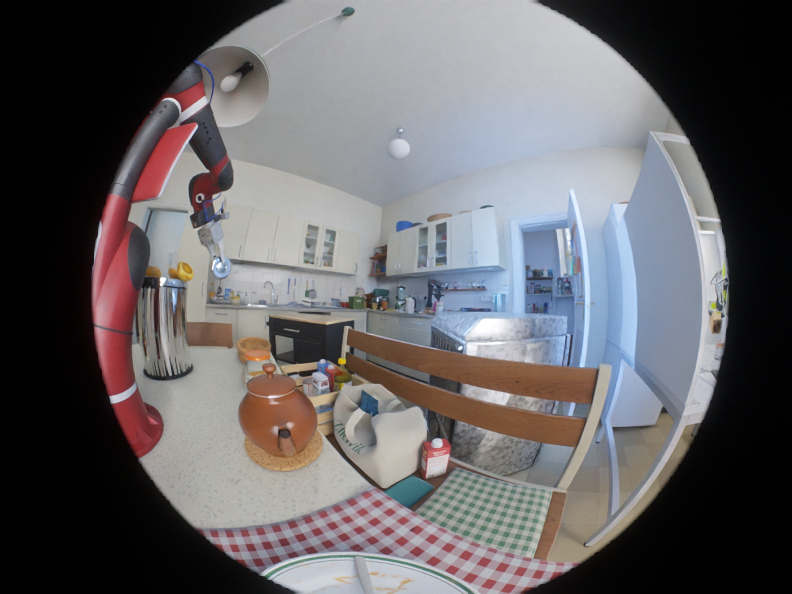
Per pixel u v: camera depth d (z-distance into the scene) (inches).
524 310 81.53
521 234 82.88
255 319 67.88
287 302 98.66
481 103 47.92
